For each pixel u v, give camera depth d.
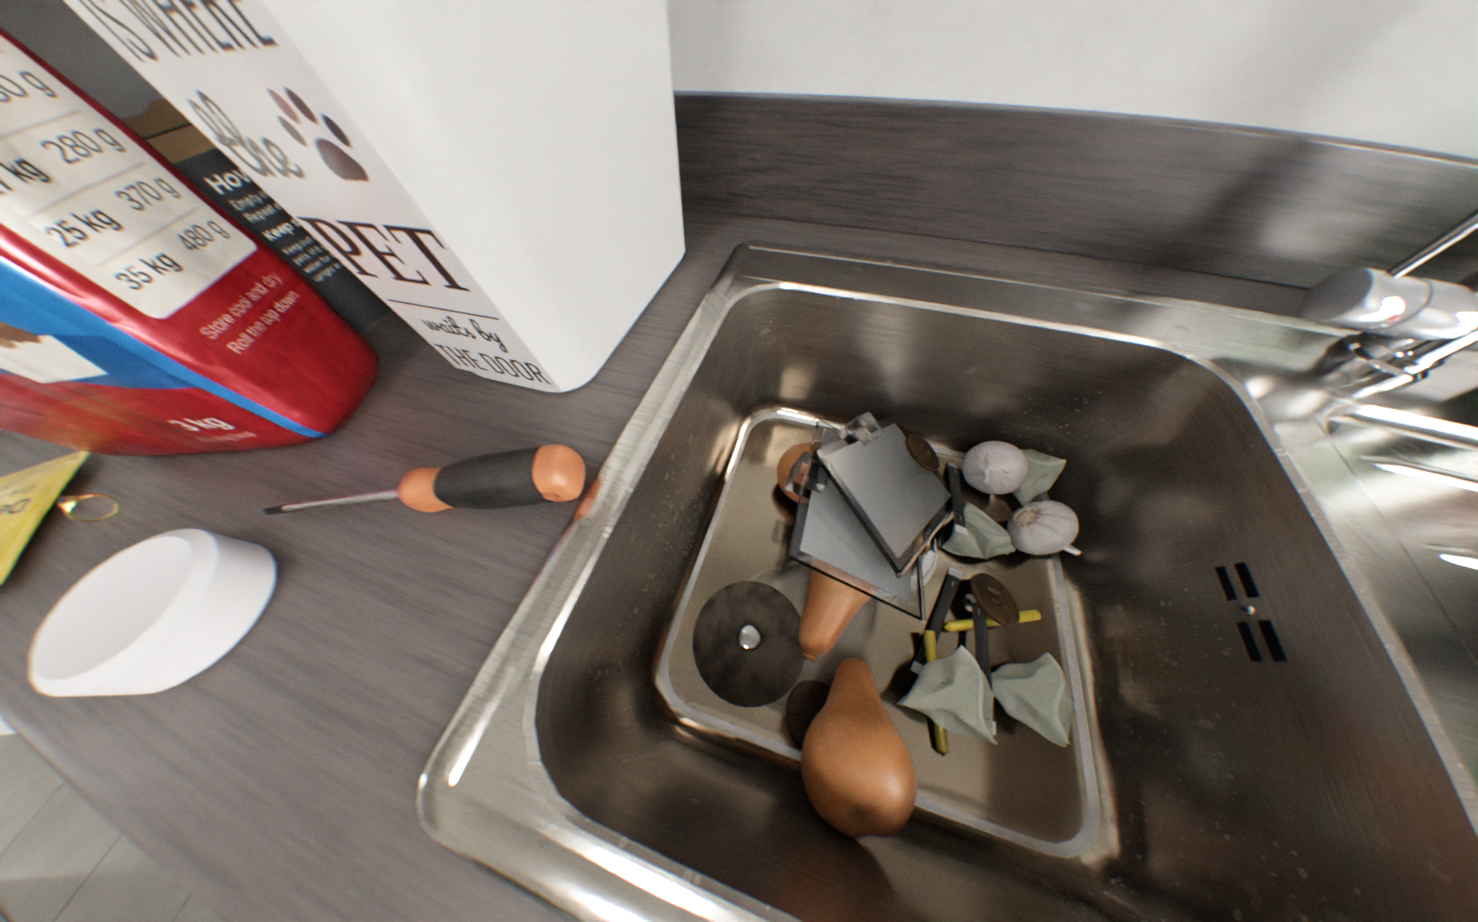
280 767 0.138
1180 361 0.251
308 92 0.103
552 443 0.224
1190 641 0.219
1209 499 0.229
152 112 0.242
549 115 0.156
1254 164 0.241
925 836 0.217
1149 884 0.196
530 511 0.198
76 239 0.130
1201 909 0.172
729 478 0.389
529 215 0.161
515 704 0.146
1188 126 0.238
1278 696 0.174
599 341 0.244
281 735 0.144
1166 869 0.194
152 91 0.324
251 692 0.153
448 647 0.161
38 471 0.219
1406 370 0.218
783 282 0.309
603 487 0.200
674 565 0.310
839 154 0.317
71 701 0.152
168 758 0.140
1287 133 0.227
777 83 0.301
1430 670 0.136
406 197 0.128
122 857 0.749
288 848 0.124
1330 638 0.162
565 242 0.188
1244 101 0.229
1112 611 0.274
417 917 0.114
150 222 0.149
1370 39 0.191
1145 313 0.271
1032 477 0.346
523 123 0.145
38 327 0.131
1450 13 0.172
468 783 0.132
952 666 0.249
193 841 0.125
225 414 0.188
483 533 0.191
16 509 0.200
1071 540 0.293
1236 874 0.169
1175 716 0.215
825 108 0.293
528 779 0.132
